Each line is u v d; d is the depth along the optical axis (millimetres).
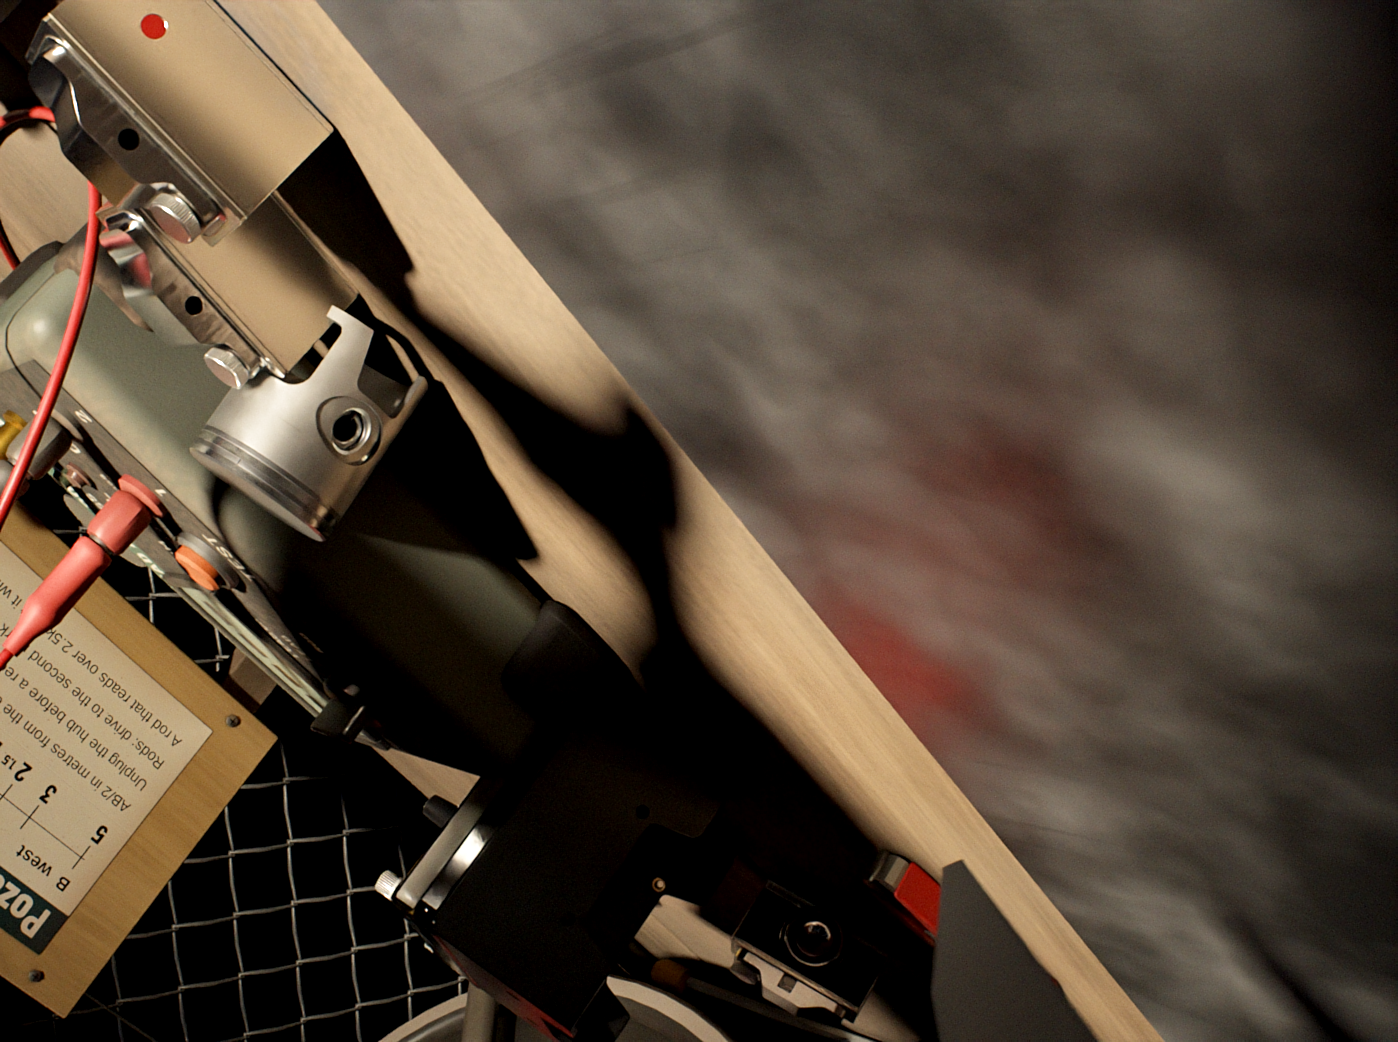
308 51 264
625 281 198
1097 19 121
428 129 195
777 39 145
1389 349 130
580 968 424
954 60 134
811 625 339
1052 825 263
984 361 168
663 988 782
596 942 506
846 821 438
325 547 375
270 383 325
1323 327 133
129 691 707
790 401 199
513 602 411
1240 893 241
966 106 138
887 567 221
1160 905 265
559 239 199
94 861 697
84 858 693
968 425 180
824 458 206
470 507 406
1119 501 174
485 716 405
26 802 672
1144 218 136
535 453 351
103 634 697
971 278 158
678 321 199
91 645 693
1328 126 115
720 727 434
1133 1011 433
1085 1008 457
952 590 215
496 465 371
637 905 514
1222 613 180
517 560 418
